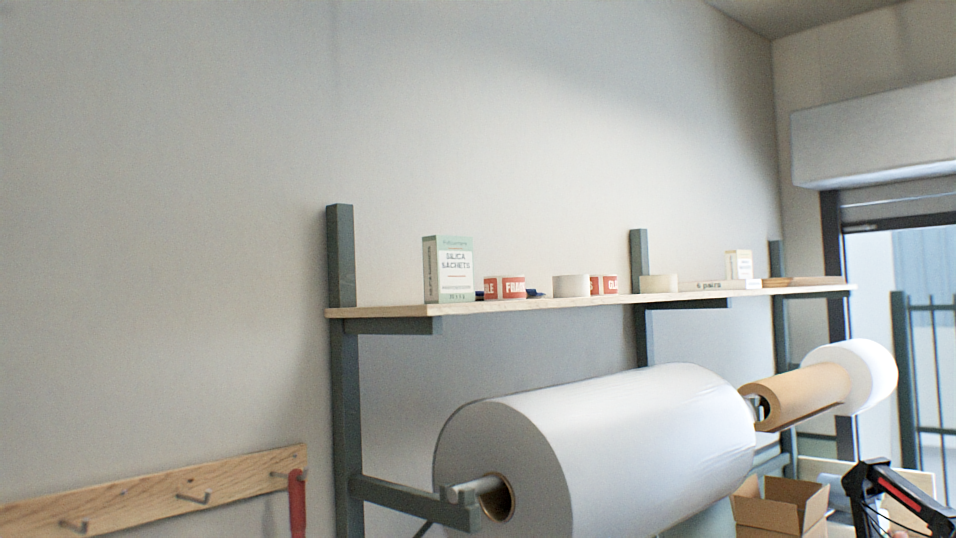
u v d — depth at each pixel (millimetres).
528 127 1758
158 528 1053
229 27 1191
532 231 1742
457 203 1558
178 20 1128
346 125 1354
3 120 945
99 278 1018
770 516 2032
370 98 1401
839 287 2472
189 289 1112
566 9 1912
